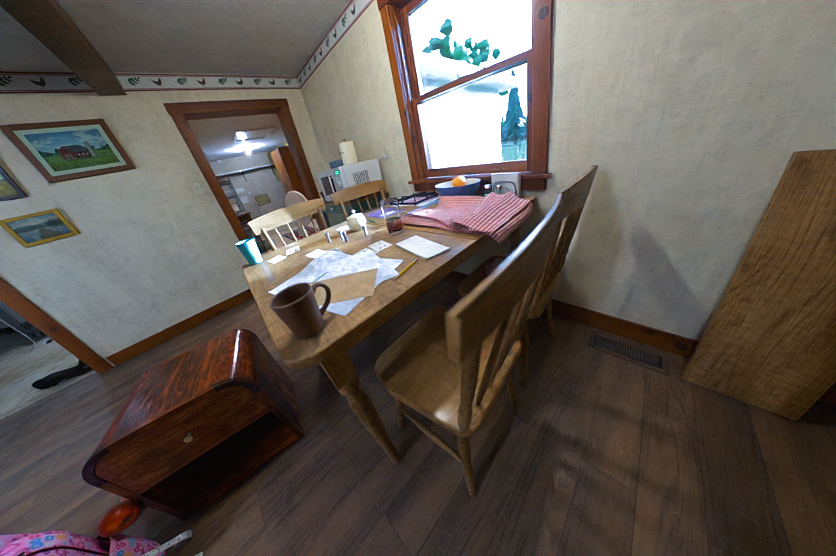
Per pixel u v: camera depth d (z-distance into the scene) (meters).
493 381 0.580
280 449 0.871
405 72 1.296
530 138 1.029
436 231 0.839
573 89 0.796
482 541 0.575
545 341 1.160
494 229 0.695
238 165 5.629
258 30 1.343
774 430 0.634
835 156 0.471
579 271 1.109
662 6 0.562
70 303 1.399
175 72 1.522
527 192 1.120
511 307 0.288
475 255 1.581
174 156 1.644
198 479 0.803
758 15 0.470
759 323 0.642
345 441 0.890
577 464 0.684
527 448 0.757
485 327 0.242
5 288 1.186
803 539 0.456
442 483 0.713
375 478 0.757
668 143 0.686
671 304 0.879
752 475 0.564
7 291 1.193
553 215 0.329
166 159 1.615
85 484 0.856
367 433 0.908
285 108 2.123
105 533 0.528
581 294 1.154
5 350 2.307
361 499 0.707
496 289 0.217
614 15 0.633
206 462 0.858
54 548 0.463
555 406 0.863
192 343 1.724
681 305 0.855
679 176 0.702
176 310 1.855
